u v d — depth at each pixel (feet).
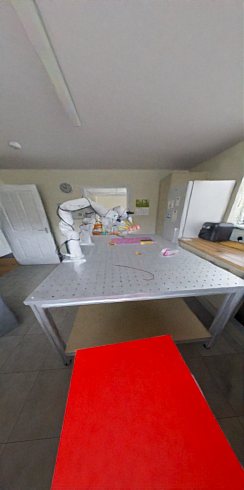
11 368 3.029
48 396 2.560
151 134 4.224
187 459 0.987
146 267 3.048
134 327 3.367
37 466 1.858
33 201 7.095
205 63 2.191
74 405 1.271
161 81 2.485
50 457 1.924
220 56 2.094
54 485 0.901
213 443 1.052
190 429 1.121
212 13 1.632
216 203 5.344
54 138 4.360
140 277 2.600
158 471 0.943
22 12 1.501
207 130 4.060
